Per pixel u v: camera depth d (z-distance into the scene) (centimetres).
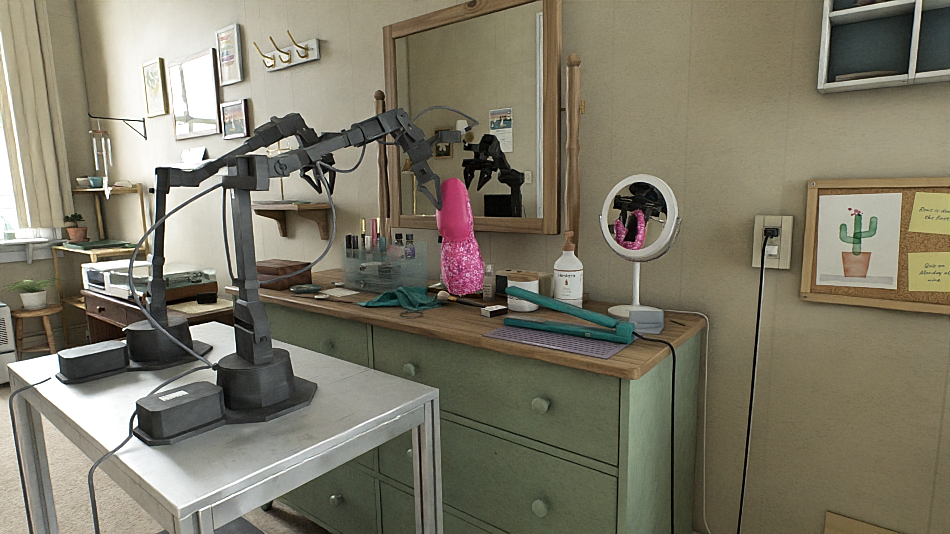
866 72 100.4
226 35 242.9
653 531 110.1
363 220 169.6
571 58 132.8
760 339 122.4
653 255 135.3
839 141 108.4
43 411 105.4
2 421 267.9
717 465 132.2
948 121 97.9
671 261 132.6
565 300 130.2
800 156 112.9
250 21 232.1
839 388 114.0
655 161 131.8
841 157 108.5
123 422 89.8
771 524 126.2
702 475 134.9
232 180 90.5
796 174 113.7
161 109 293.9
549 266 154.7
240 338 96.6
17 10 319.1
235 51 240.1
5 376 313.5
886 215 104.3
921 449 106.7
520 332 113.0
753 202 119.6
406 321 125.4
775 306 119.6
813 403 117.4
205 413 86.7
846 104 106.9
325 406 94.7
